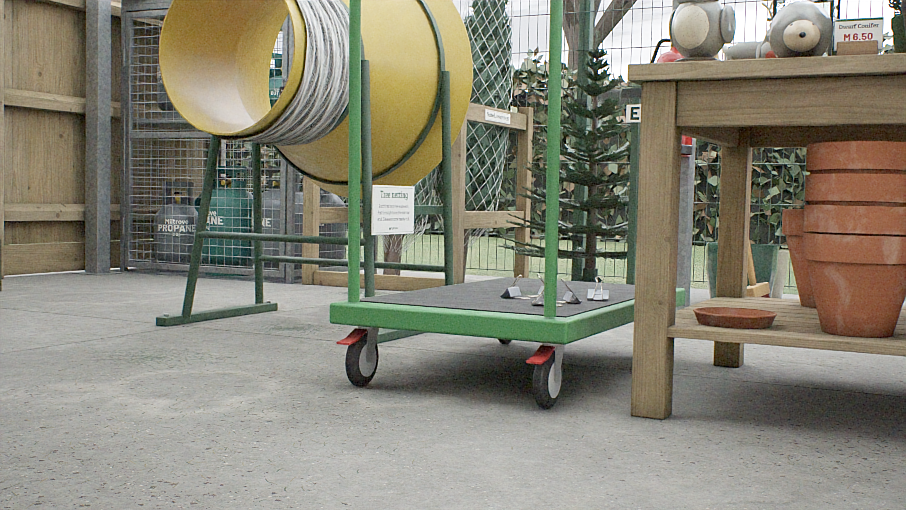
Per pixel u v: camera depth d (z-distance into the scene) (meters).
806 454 1.845
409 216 3.294
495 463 1.733
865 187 1.950
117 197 5.745
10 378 2.403
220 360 2.730
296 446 1.818
